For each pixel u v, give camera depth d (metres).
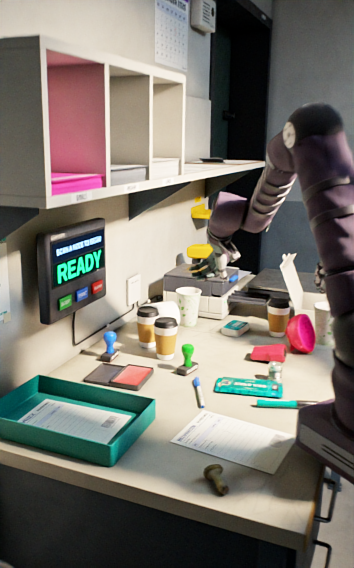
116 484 0.951
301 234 3.404
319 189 0.888
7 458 1.043
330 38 3.105
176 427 1.127
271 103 3.308
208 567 0.972
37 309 1.304
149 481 0.950
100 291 1.440
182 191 2.101
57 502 1.084
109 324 1.635
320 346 1.572
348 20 3.050
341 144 0.903
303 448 0.998
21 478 1.109
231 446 1.056
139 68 1.136
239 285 2.213
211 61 2.299
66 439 1.013
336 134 0.911
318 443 0.958
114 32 1.550
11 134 0.882
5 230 0.966
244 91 3.293
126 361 1.456
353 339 0.834
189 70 2.101
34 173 0.881
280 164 1.030
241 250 3.513
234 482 0.949
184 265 1.949
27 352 1.285
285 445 1.061
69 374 1.374
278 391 1.276
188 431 1.109
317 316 1.571
